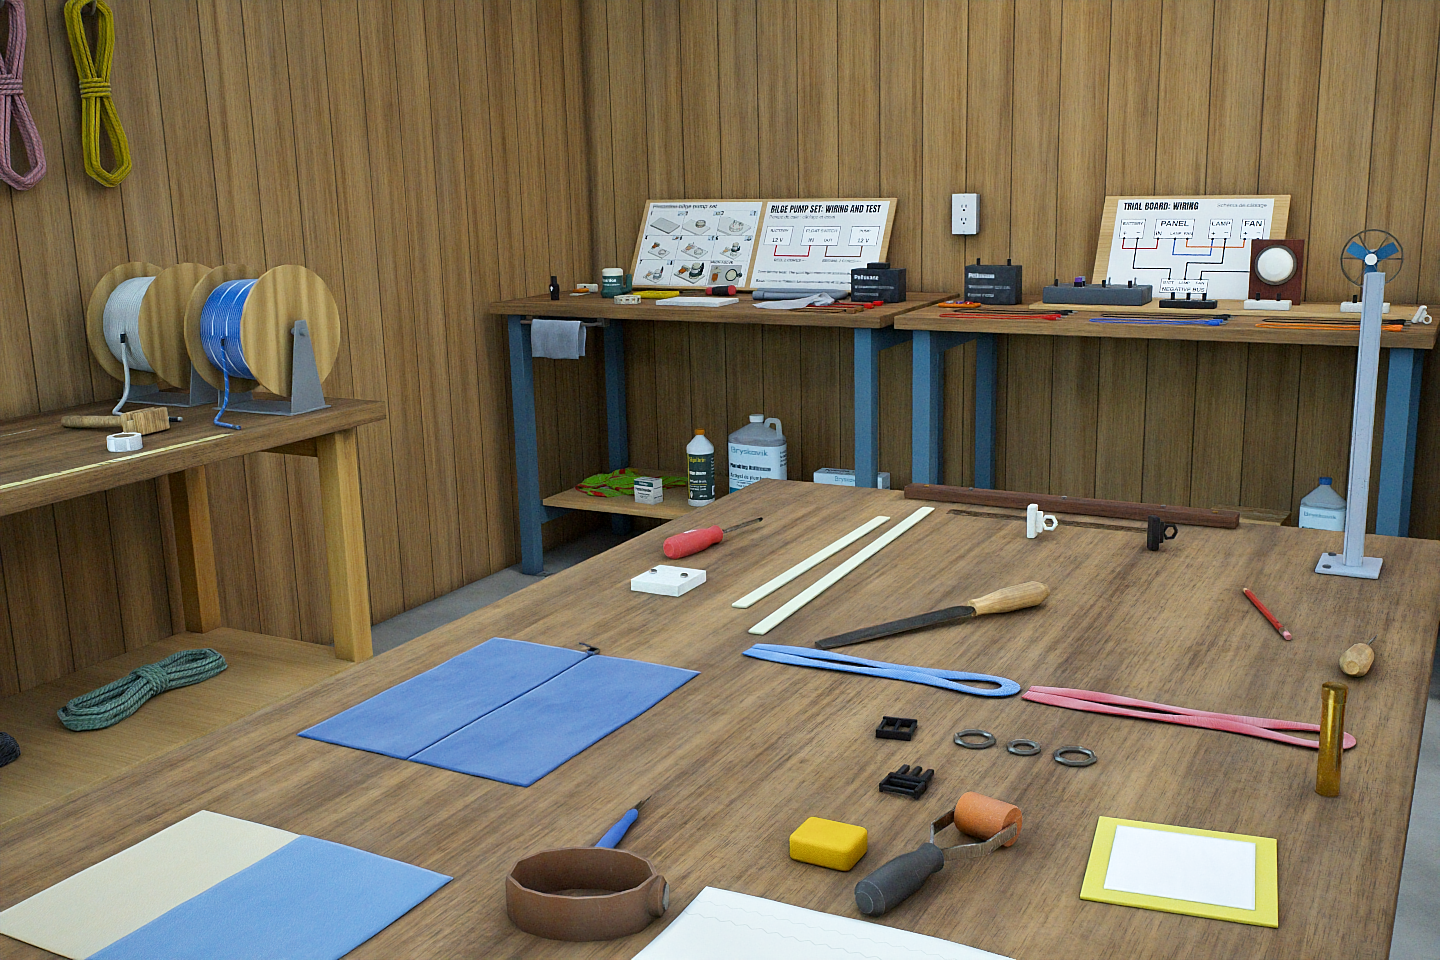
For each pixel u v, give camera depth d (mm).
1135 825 1105
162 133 3378
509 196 4574
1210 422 4149
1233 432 4124
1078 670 1443
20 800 2560
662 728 1322
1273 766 1211
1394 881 1019
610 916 963
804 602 1670
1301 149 3885
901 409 4593
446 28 4238
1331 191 3872
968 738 1283
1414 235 3801
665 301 4260
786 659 1484
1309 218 3912
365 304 4033
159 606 3487
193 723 2894
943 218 4396
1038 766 1222
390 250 4105
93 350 3146
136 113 3309
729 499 2191
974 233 4314
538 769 1237
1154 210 4043
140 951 962
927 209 4414
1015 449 4442
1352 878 1024
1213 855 1055
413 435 4261
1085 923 974
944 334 3944
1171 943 947
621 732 1315
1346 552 1750
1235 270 3896
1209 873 1029
